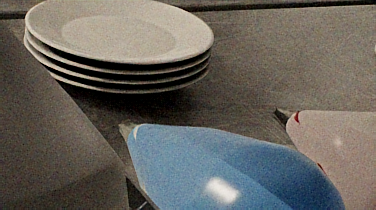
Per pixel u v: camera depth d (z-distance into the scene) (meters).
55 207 0.214
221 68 0.972
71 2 0.971
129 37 0.927
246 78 0.957
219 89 0.927
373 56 1.044
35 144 0.222
